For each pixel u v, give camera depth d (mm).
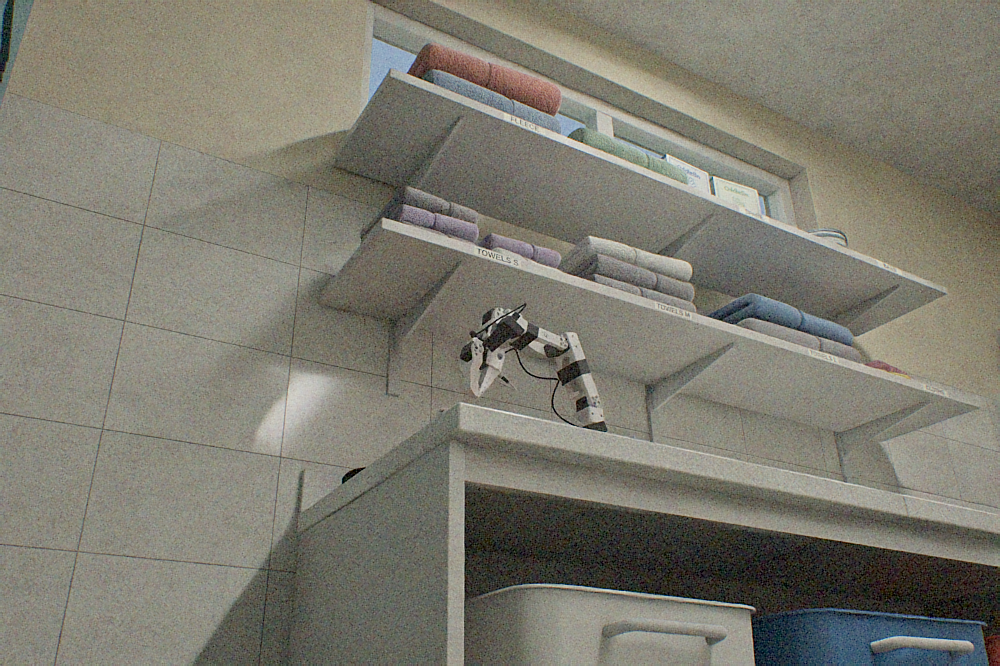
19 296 1406
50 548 1286
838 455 2345
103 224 1529
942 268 3089
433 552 1016
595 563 1717
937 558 1483
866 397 2139
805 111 2921
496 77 1766
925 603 2201
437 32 2313
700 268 2224
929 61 2717
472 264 1548
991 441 2792
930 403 2152
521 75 1798
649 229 2058
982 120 2971
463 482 1030
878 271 2247
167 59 1738
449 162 1821
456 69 1732
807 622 1242
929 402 2152
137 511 1369
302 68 1912
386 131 1729
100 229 1523
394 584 1093
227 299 1596
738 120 2773
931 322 2896
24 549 1268
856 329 2550
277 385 1579
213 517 1426
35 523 1288
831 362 1951
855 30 2598
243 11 1890
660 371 1983
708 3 2499
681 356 1910
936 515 1447
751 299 1936
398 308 1695
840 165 3003
